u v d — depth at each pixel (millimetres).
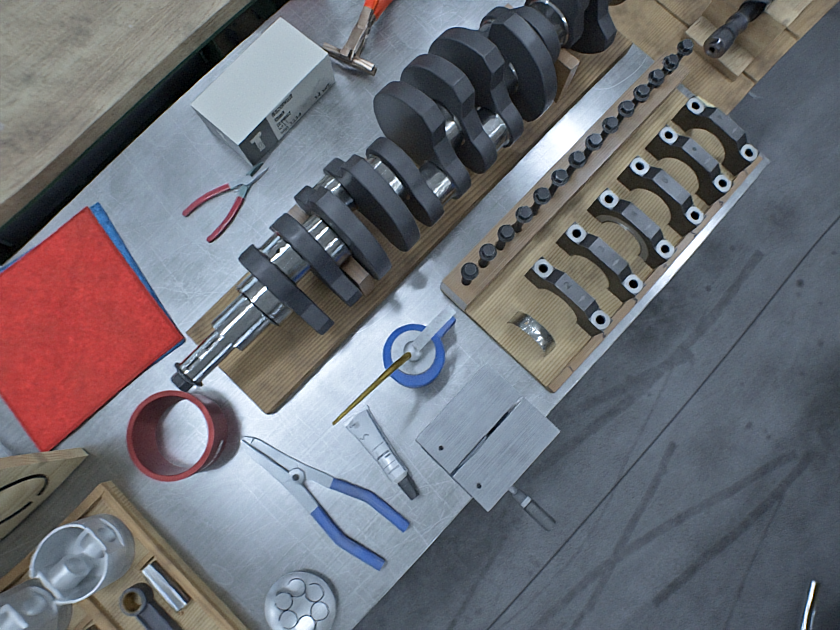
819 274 1544
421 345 533
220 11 695
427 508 628
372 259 526
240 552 620
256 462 635
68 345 649
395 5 724
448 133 560
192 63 857
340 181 563
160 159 691
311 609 609
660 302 1531
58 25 686
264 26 719
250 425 642
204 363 535
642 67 711
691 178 678
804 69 1640
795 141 1606
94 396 640
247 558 619
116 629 585
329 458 636
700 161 626
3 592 572
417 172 549
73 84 674
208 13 689
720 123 634
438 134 532
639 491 1454
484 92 565
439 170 573
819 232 1563
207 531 624
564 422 1481
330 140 695
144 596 578
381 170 545
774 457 1467
